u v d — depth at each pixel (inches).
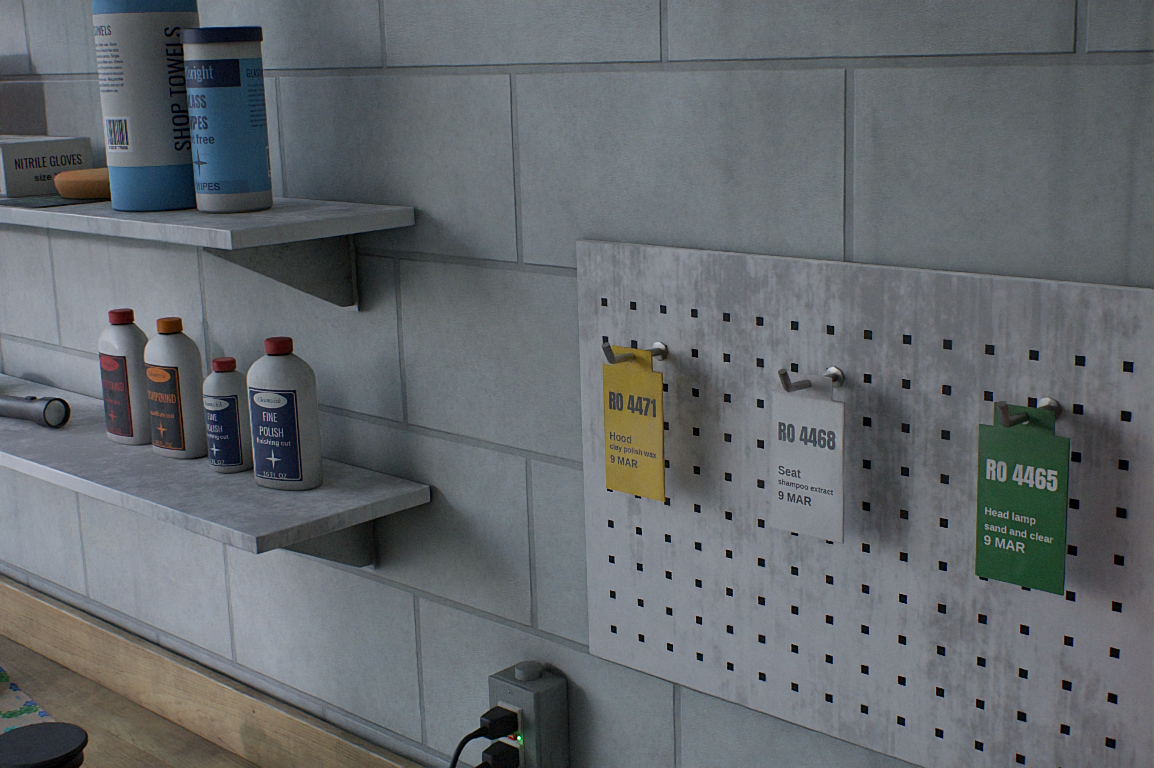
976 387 48.49
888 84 49.25
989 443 46.60
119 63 66.35
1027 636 48.84
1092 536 46.65
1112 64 44.06
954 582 50.37
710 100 54.35
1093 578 46.88
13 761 72.79
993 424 46.40
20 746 74.37
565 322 61.42
